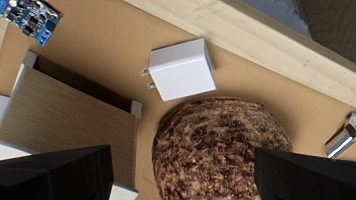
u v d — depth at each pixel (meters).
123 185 0.232
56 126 0.219
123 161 0.246
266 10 0.811
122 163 0.244
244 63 0.301
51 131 0.213
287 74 0.319
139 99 0.295
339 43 0.597
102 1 0.236
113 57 0.265
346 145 0.367
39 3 0.216
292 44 0.302
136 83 0.285
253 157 0.280
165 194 0.274
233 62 0.297
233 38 0.285
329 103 0.351
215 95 0.313
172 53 0.265
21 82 0.216
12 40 0.229
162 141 0.287
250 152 0.280
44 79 0.234
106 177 0.089
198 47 0.267
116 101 0.290
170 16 0.259
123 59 0.268
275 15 0.775
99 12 0.240
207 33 0.276
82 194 0.070
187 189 0.263
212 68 0.286
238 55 0.295
